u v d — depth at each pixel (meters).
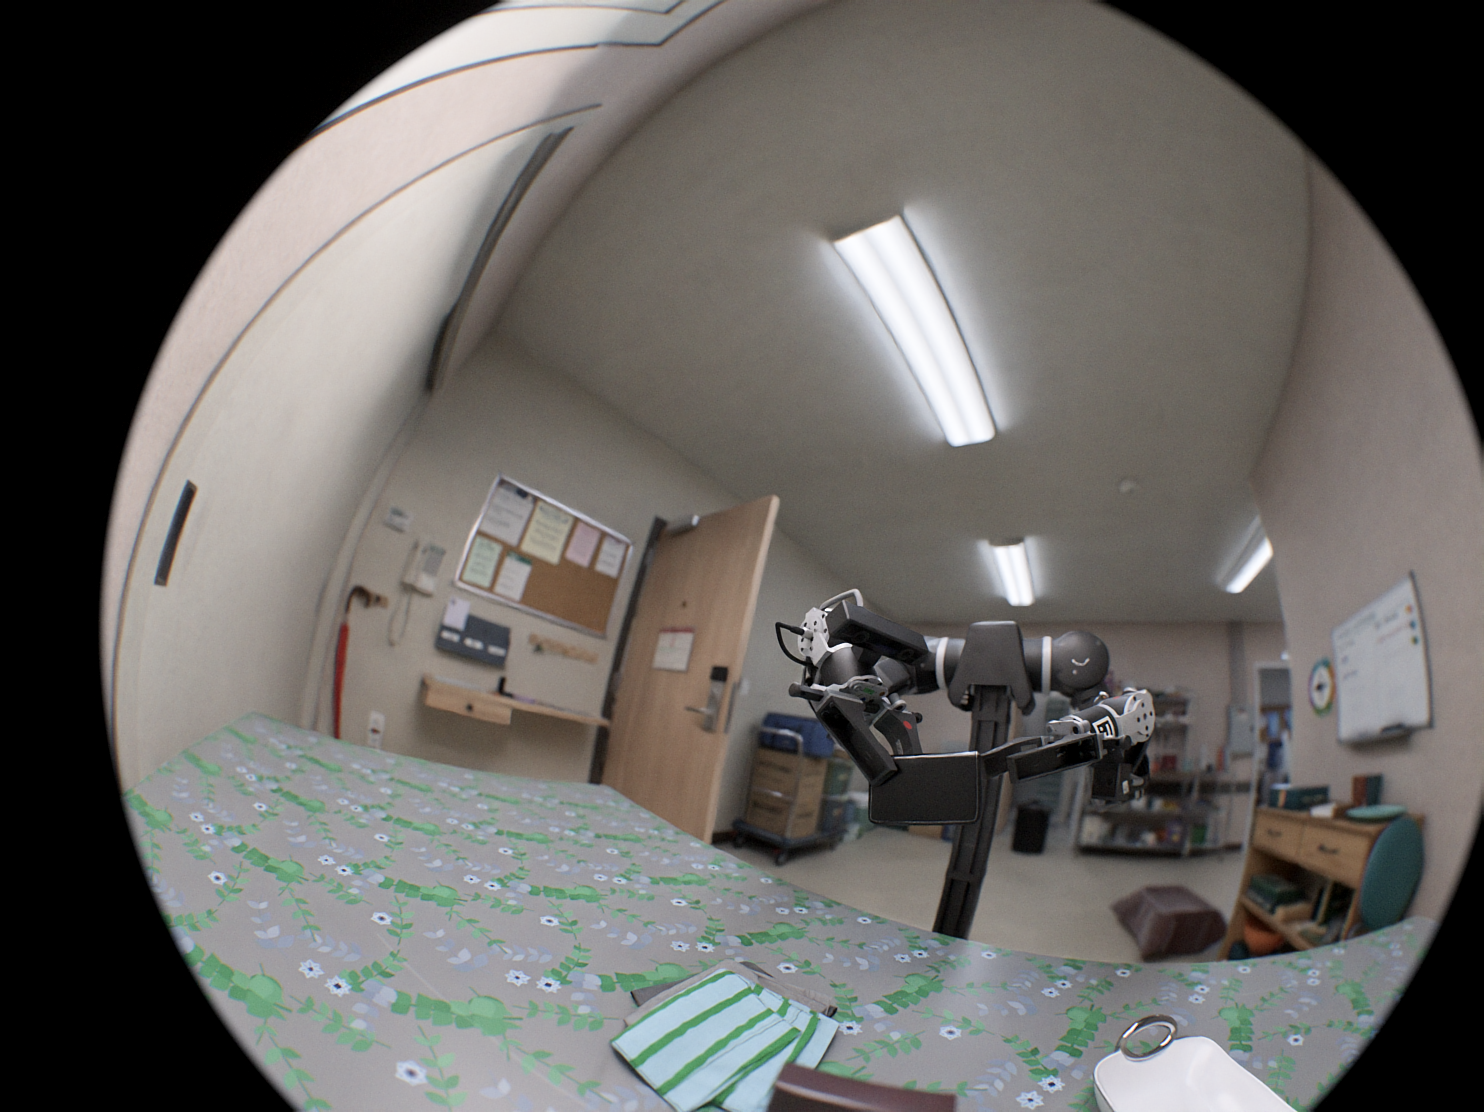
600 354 1.563
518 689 1.619
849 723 0.365
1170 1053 0.077
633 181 0.681
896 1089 0.082
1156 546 2.191
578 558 1.883
